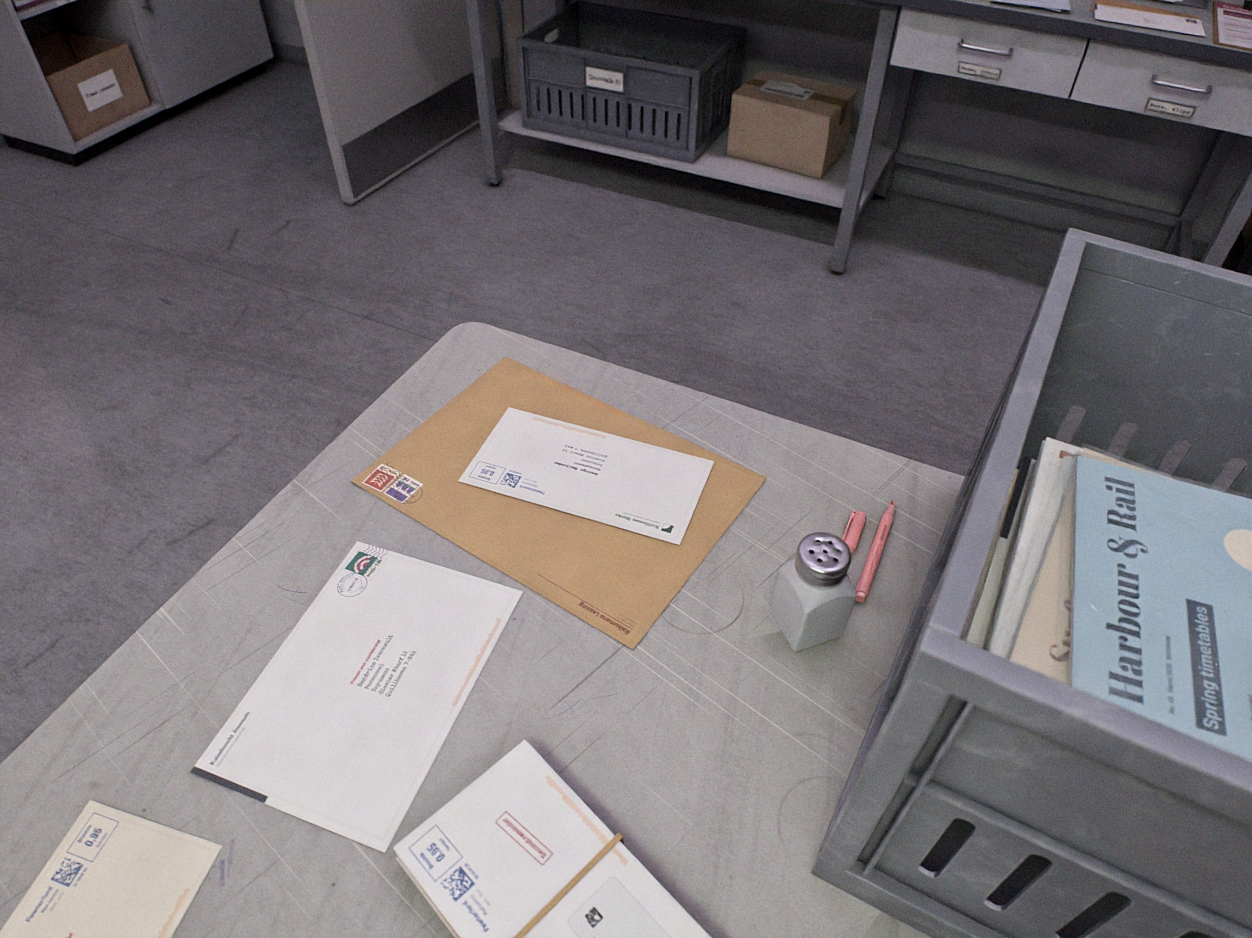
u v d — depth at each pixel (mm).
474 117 3100
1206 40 1674
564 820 551
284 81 3454
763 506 781
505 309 2319
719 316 2299
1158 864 381
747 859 560
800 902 541
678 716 634
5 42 2641
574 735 623
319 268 2464
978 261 2501
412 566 729
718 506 778
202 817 577
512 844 539
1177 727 443
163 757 607
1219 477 1881
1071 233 589
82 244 2566
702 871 555
